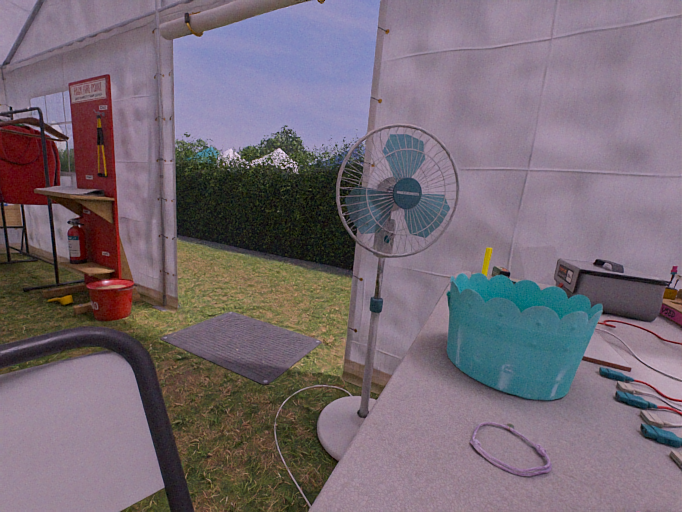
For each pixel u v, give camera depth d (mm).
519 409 343
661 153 927
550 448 288
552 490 242
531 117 1075
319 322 2323
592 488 248
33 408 277
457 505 222
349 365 1581
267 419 1253
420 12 1197
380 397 343
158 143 2115
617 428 326
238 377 1524
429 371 407
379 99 1321
